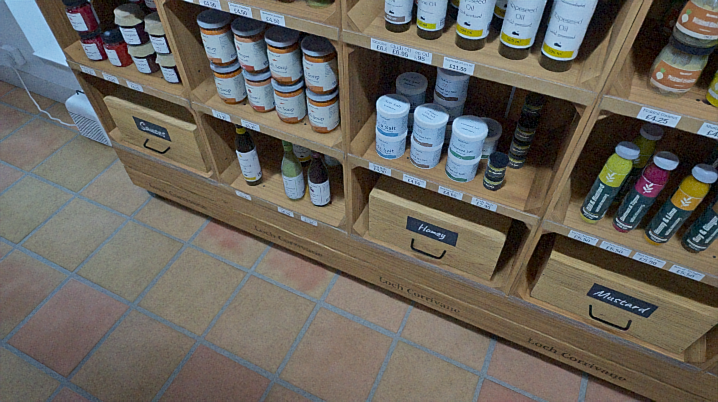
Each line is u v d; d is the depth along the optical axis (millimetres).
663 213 974
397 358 1584
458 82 1092
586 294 1232
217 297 1736
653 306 1152
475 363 1572
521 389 1518
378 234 1464
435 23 911
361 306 1710
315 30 995
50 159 2211
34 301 1728
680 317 1140
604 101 825
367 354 1594
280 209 1578
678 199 931
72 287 1765
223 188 1650
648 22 981
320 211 1558
